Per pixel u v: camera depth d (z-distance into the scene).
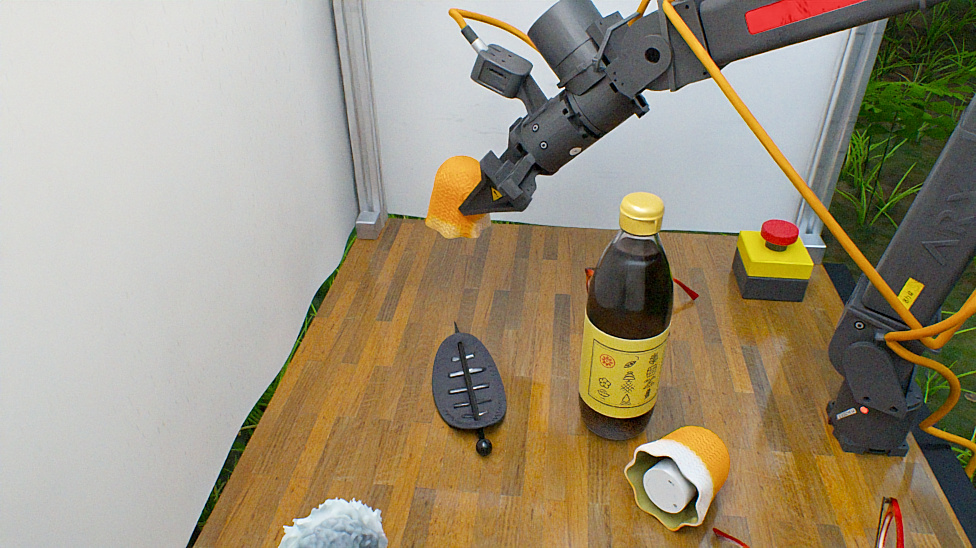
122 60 0.427
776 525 0.540
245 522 0.545
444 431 0.623
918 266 0.500
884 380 0.542
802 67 0.783
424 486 0.573
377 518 0.355
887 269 0.515
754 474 0.582
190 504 0.534
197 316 0.538
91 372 0.405
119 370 0.435
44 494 0.368
